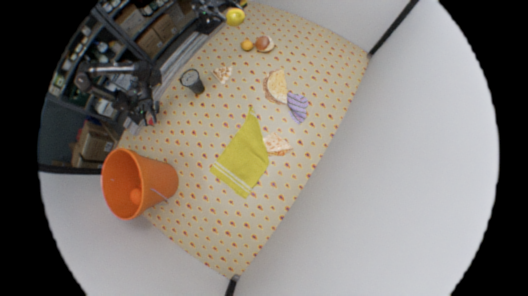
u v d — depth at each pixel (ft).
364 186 0.854
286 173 2.174
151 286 1.067
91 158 3.203
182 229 2.085
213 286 1.679
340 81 2.321
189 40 2.277
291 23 2.455
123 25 2.582
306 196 1.793
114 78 3.557
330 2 1.824
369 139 1.109
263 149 2.116
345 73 2.339
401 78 0.966
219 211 2.120
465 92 0.278
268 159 2.144
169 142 2.218
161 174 1.688
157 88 2.181
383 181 0.707
